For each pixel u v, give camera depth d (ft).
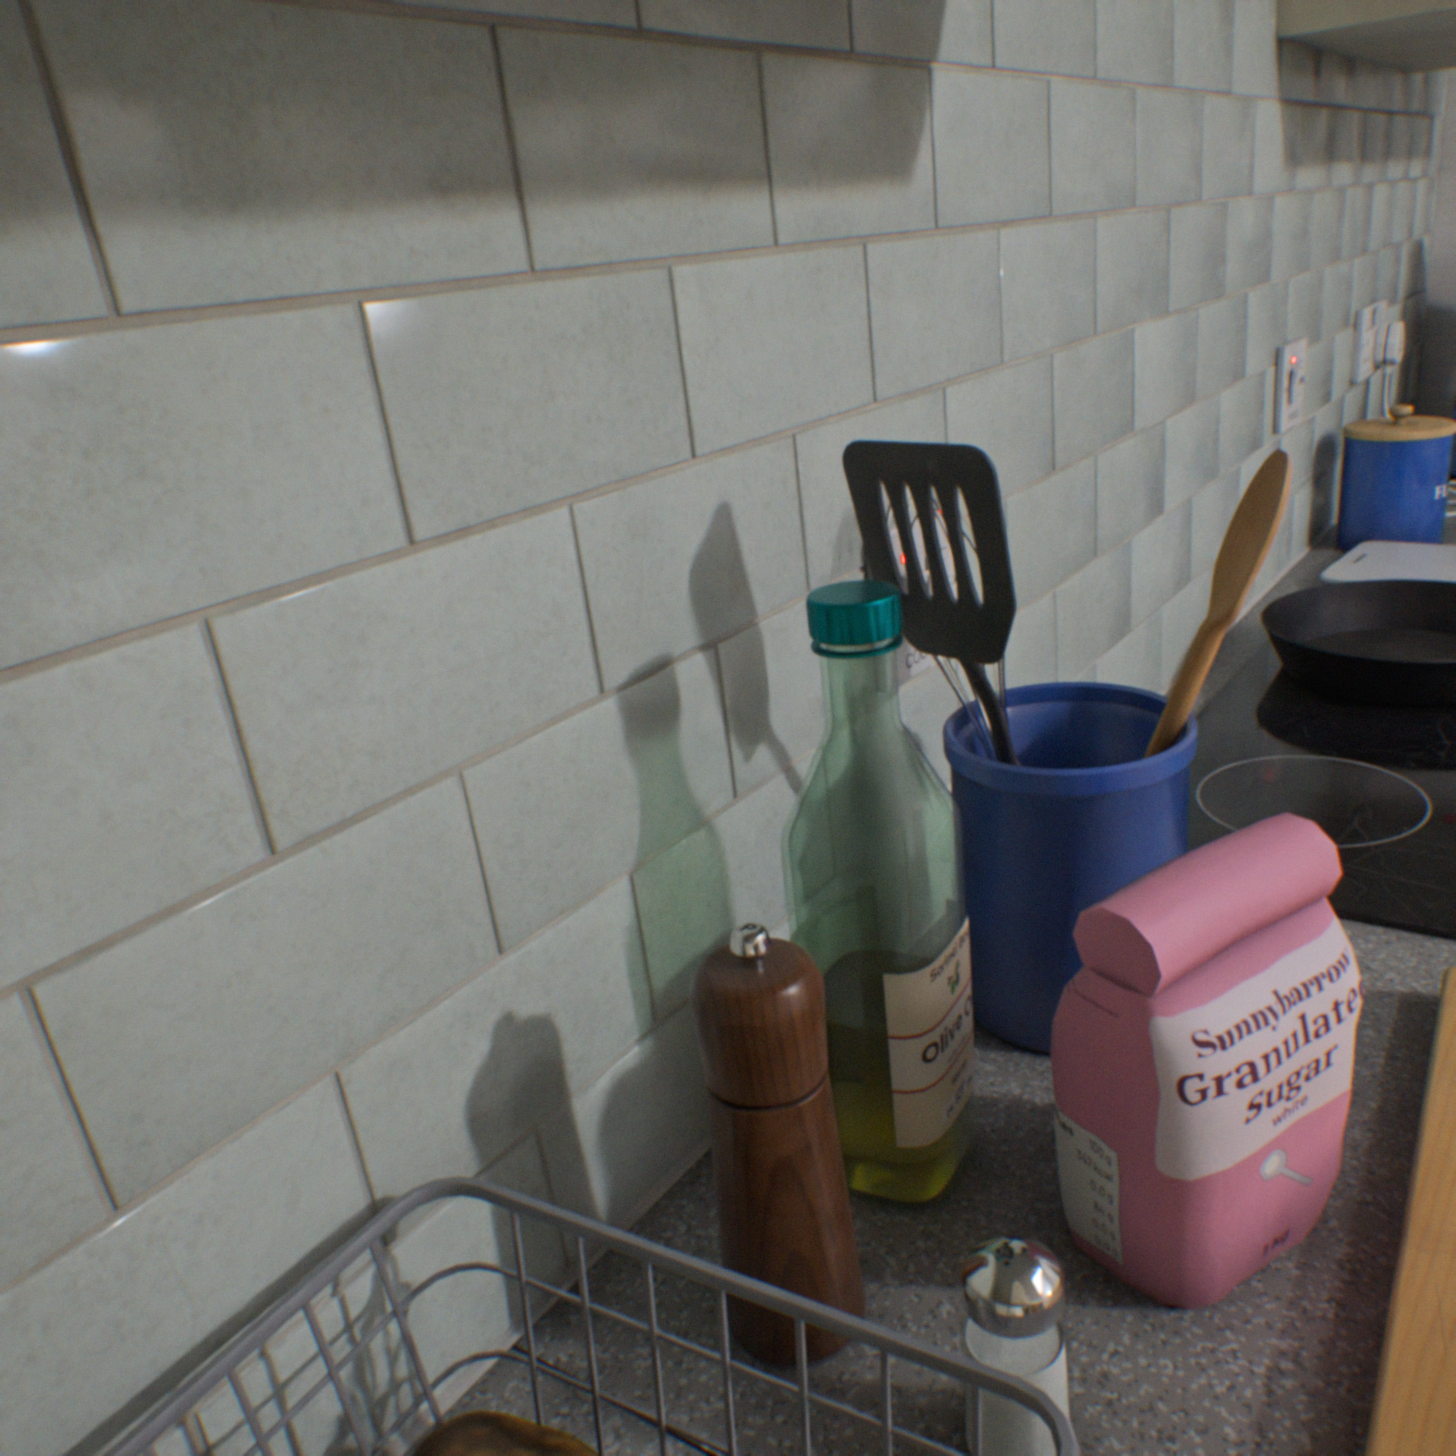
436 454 1.357
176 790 1.165
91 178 1.028
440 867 1.446
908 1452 1.451
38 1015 1.095
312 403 1.224
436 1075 1.487
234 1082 1.261
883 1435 1.204
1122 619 3.257
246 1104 1.276
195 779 1.179
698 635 1.783
